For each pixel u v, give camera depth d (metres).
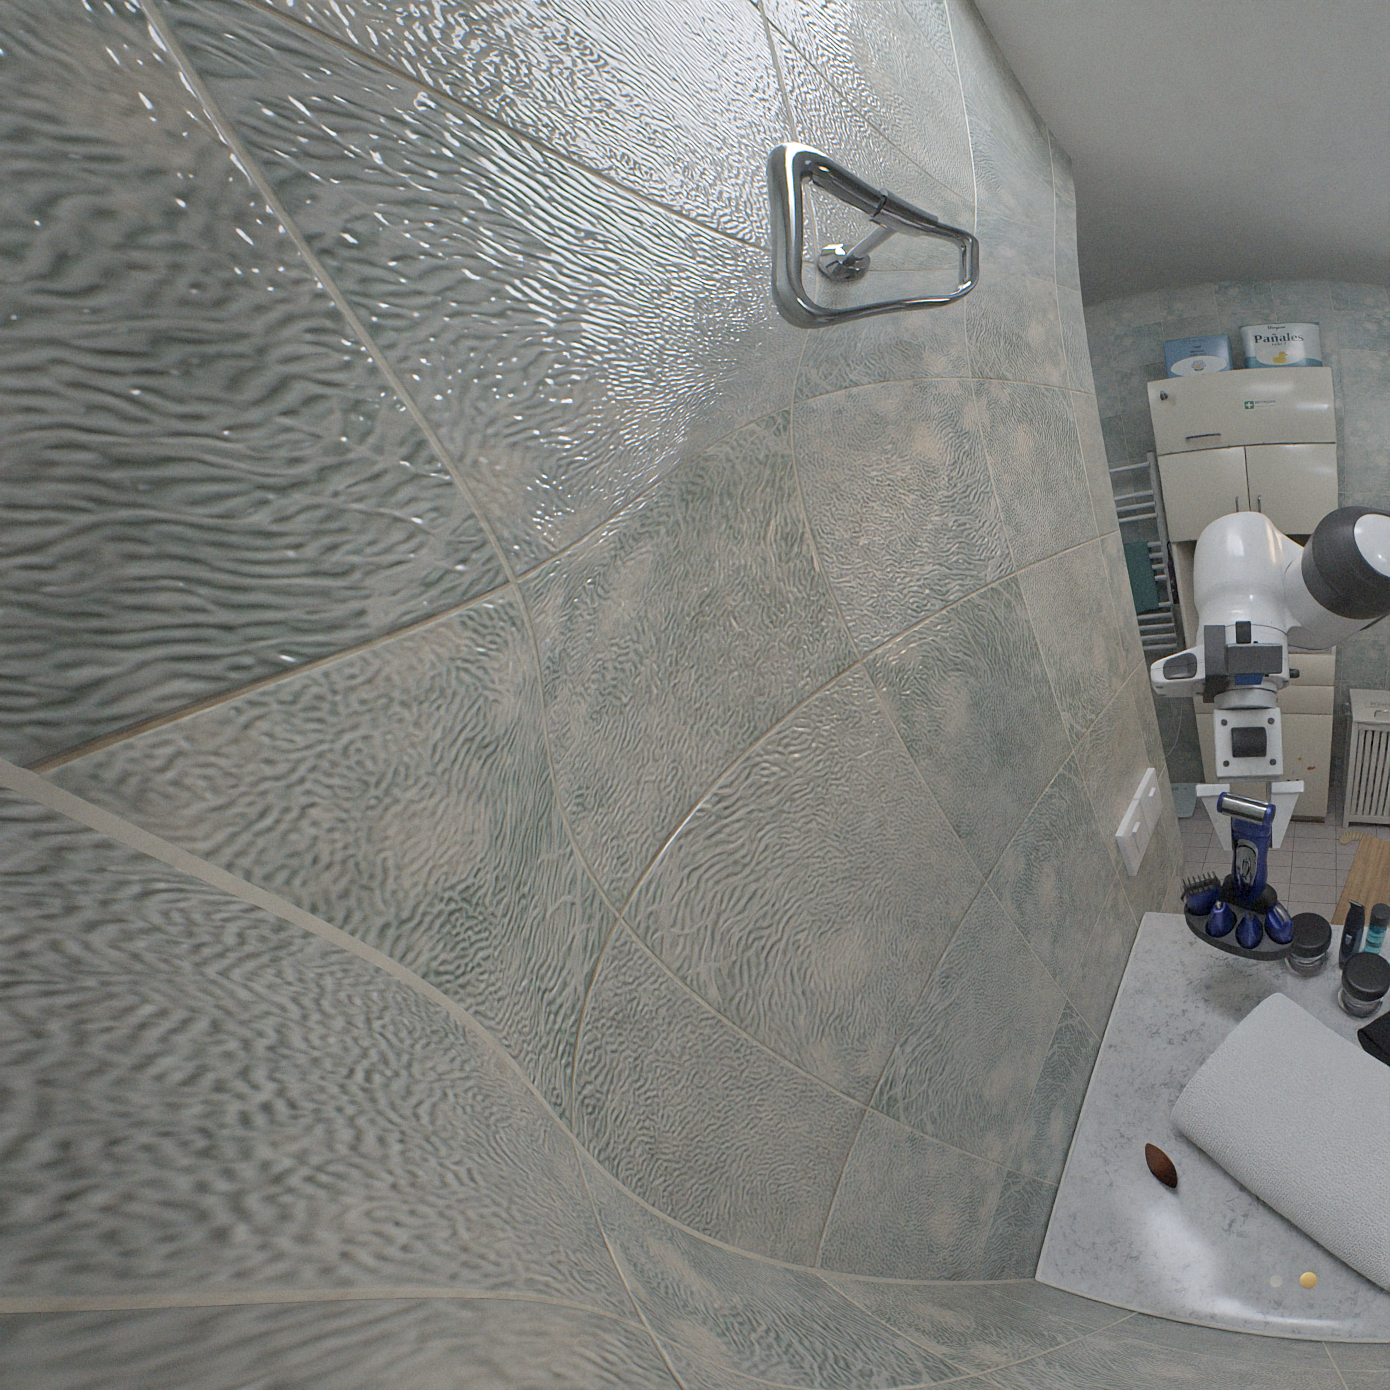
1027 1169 0.432
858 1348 0.107
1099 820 0.583
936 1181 0.297
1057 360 0.267
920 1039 0.295
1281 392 0.853
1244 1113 0.437
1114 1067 0.598
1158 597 1.705
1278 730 0.410
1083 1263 0.433
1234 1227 0.454
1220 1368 0.250
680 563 0.065
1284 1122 0.428
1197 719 1.832
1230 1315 0.389
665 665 0.088
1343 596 0.320
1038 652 0.402
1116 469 1.275
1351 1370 0.259
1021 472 0.302
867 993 0.248
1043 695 0.423
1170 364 0.858
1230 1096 0.448
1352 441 1.146
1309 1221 0.394
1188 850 2.178
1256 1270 0.420
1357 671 1.885
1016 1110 0.419
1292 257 0.359
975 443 0.234
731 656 0.127
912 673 0.258
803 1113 0.190
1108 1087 0.579
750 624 0.132
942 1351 0.152
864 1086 0.240
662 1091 0.100
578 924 0.055
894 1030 0.270
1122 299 0.677
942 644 0.279
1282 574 0.379
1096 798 0.568
